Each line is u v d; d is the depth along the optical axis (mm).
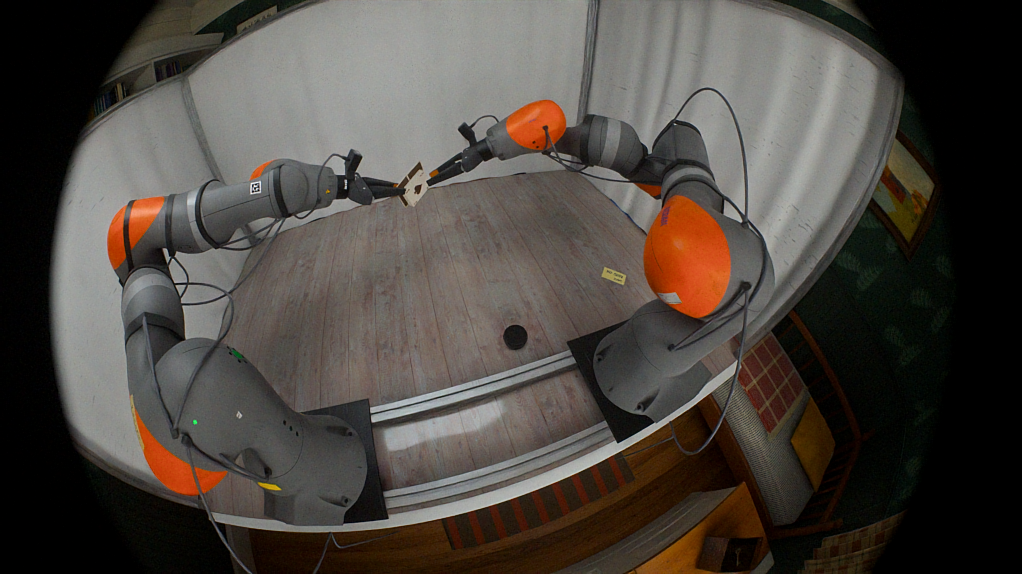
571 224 1091
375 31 646
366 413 550
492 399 633
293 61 586
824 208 332
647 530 886
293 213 445
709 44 433
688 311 341
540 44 881
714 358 686
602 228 1081
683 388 449
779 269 521
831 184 289
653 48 636
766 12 190
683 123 499
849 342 637
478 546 943
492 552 925
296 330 738
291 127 787
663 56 623
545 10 748
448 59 845
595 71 977
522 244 1000
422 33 721
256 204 345
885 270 369
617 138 543
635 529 954
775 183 462
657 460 1181
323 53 624
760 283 263
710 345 385
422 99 946
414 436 566
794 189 409
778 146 409
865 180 182
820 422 666
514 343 703
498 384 617
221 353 212
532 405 623
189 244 273
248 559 571
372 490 440
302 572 679
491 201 1197
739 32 319
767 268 264
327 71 691
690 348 408
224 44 321
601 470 1174
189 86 337
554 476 517
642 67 738
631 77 810
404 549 901
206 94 434
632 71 789
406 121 991
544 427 588
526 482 509
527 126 567
